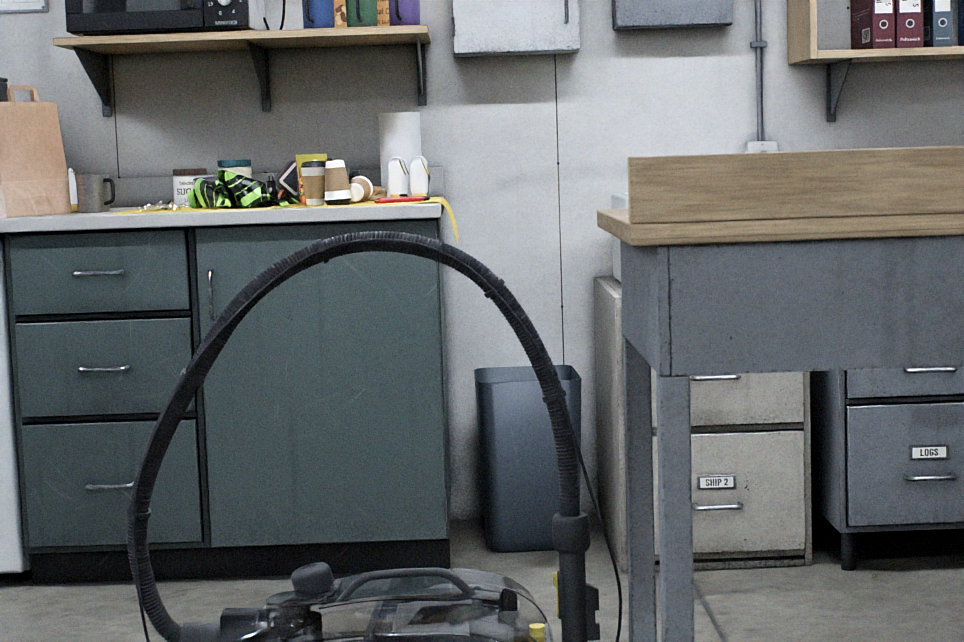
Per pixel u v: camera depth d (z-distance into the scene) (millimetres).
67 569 3973
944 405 3760
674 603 1833
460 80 4381
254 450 3875
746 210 1778
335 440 3875
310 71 4374
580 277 4441
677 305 1796
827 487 3926
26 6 4340
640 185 1773
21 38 4356
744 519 3865
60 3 4347
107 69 4355
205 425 3869
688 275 1793
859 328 1801
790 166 1773
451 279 4439
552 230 4427
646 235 1779
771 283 1795
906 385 3754
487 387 4067
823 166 1773
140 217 3792
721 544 3871
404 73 4377
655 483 3854
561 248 4432
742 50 4379
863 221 1780
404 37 4107
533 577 3883
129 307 3835
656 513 3861
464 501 4506
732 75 4386
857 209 1779
